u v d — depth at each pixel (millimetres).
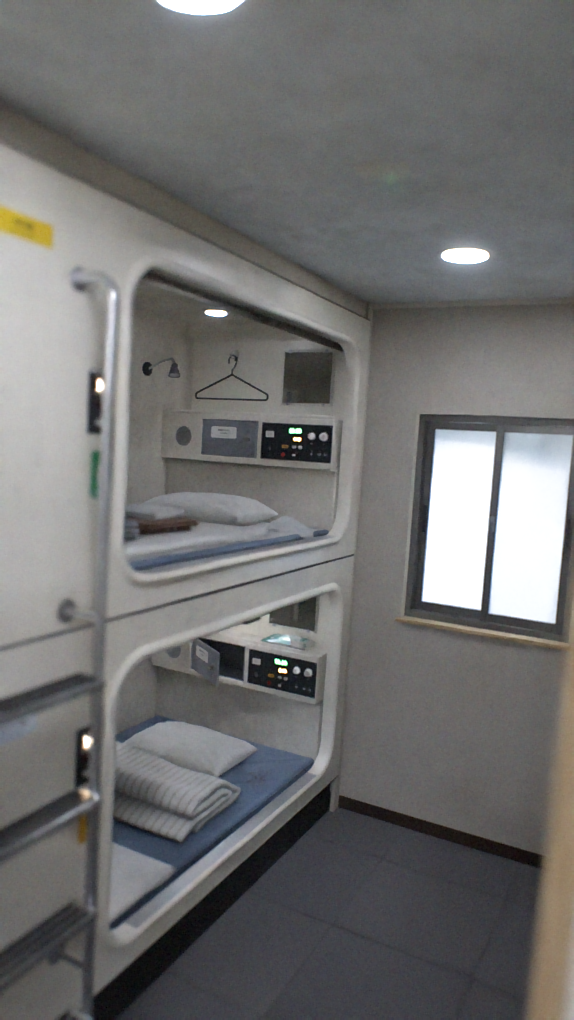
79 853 1824
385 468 3228
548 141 1460
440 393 3095
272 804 2835
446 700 3150
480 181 1699
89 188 1639
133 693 3515
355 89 1299
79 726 1781
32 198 1501
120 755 2872
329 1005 2186
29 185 1491
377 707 3303
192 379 3578
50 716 1691
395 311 3169
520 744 3011
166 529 2444
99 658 1651
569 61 1160
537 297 2871
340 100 1345
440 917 2641
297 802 2974
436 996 2248
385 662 3274
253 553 2448
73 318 1635
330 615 3192
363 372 3151
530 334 2911
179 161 1691
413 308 3131
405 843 3134
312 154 1604
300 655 3215
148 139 1575
